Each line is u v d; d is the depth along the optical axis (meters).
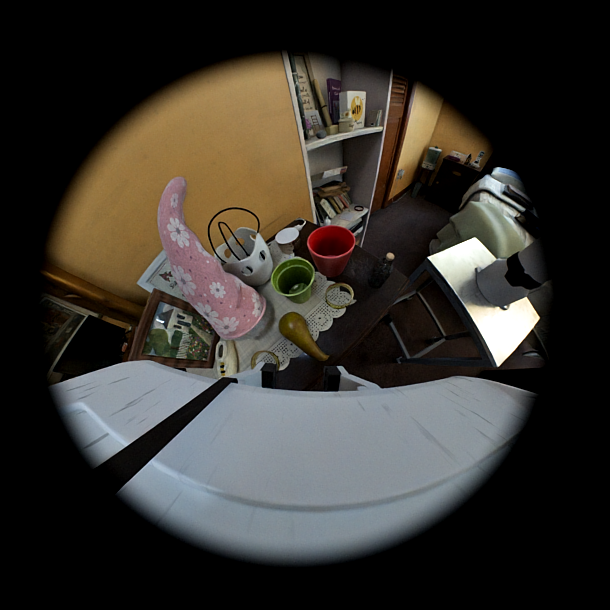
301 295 0.266
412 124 0.536
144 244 0.215
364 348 0.921
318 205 0.636
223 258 0.317
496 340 0.192
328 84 0.189
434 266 0.325
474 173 0.606
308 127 0.308
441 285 0.323
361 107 0.250
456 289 0.279
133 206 0.153
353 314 0.283
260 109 0.153
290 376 0.269
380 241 1.216
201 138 0.148
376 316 0.269
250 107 0.142
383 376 0.813
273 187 0.335
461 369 0.636
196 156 0.170
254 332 0.259
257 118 0.167
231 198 0.289
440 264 0.318
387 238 1.209
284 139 0.235
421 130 0.626
